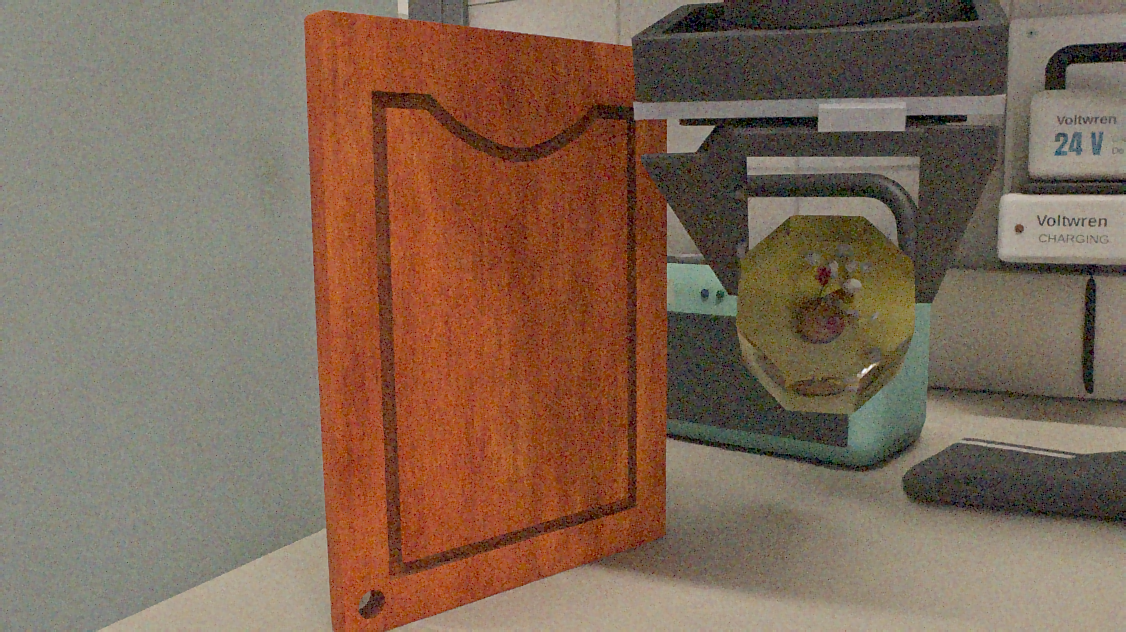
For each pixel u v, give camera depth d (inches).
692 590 14.06
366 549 12.51
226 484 26.63
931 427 23.43
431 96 12.53
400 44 12.13
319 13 11.39
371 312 12.24
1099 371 25.79
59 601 21.92
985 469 19.47
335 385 12.00
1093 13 24.58
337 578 12.43
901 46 9.73
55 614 21.84
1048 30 25.04
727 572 14.71
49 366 21.48
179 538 25.16
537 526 14.55
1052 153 21.02
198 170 25.18
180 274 24.82
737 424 21.22
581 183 14.31
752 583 14.28
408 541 12.92
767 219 30.49
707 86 10.57
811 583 14.23
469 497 13.52
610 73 14.48
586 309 14.61
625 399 15.33
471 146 13.13
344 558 12.31
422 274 12.67
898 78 9.88
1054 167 21.04
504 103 13.27
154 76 23.71
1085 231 20.77
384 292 12.47
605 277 14.80
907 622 12.85
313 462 29.93
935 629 12.62
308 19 11.59
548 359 14.22
